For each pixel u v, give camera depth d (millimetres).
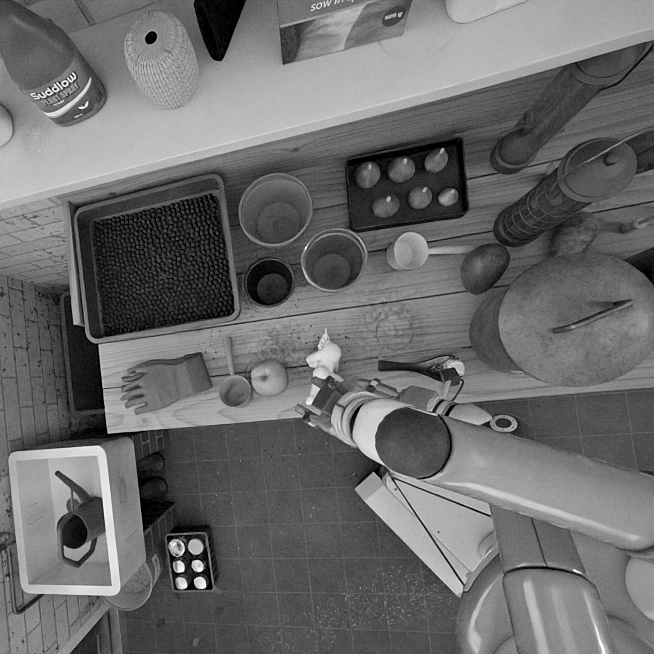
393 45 430
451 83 416
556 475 345
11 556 1307
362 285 835
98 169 515
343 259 836
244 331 895
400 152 799
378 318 827
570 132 746
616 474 344
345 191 842
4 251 1233
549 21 396
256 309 889
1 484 1328
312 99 450
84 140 520
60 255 1323
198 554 1759
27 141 541
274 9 460
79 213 888
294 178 784
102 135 513
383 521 1647
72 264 885
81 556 1467
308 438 1720
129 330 901
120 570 1255
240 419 897
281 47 432
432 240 803
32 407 1518
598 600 388
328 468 1700
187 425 927
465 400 788
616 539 343
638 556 347
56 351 1702
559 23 394
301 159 823
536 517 363
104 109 513
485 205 779
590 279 573
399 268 787
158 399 877
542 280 591
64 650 1534
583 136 741
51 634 1476
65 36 430
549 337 584
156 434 1733
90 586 1268
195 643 1841
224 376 906
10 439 1390
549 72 650
